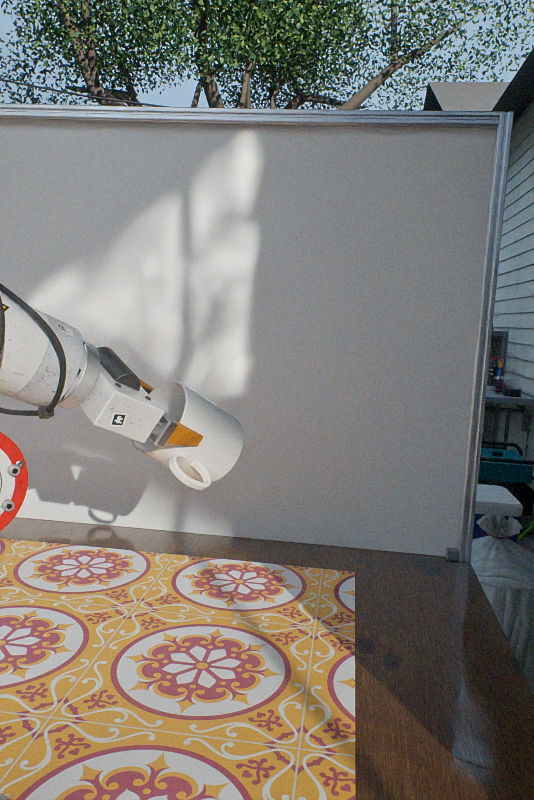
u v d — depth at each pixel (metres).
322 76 12.171
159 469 1.199
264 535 1.190
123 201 1.148
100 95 9.690
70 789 0.555
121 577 0.990
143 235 1.151
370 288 1.114
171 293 1.157
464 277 1.093
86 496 1.223
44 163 1.158
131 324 1.173
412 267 1.101
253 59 8.607
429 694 0.723
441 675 0.764
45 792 0.550
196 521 1.203
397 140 1.080
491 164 1.067
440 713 0.690
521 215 5.223
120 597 0.921
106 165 1.145
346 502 1.164
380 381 1.131
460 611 0.936
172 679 0.724
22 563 1.025
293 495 1.174
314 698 0.702
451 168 1.075
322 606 0.926
